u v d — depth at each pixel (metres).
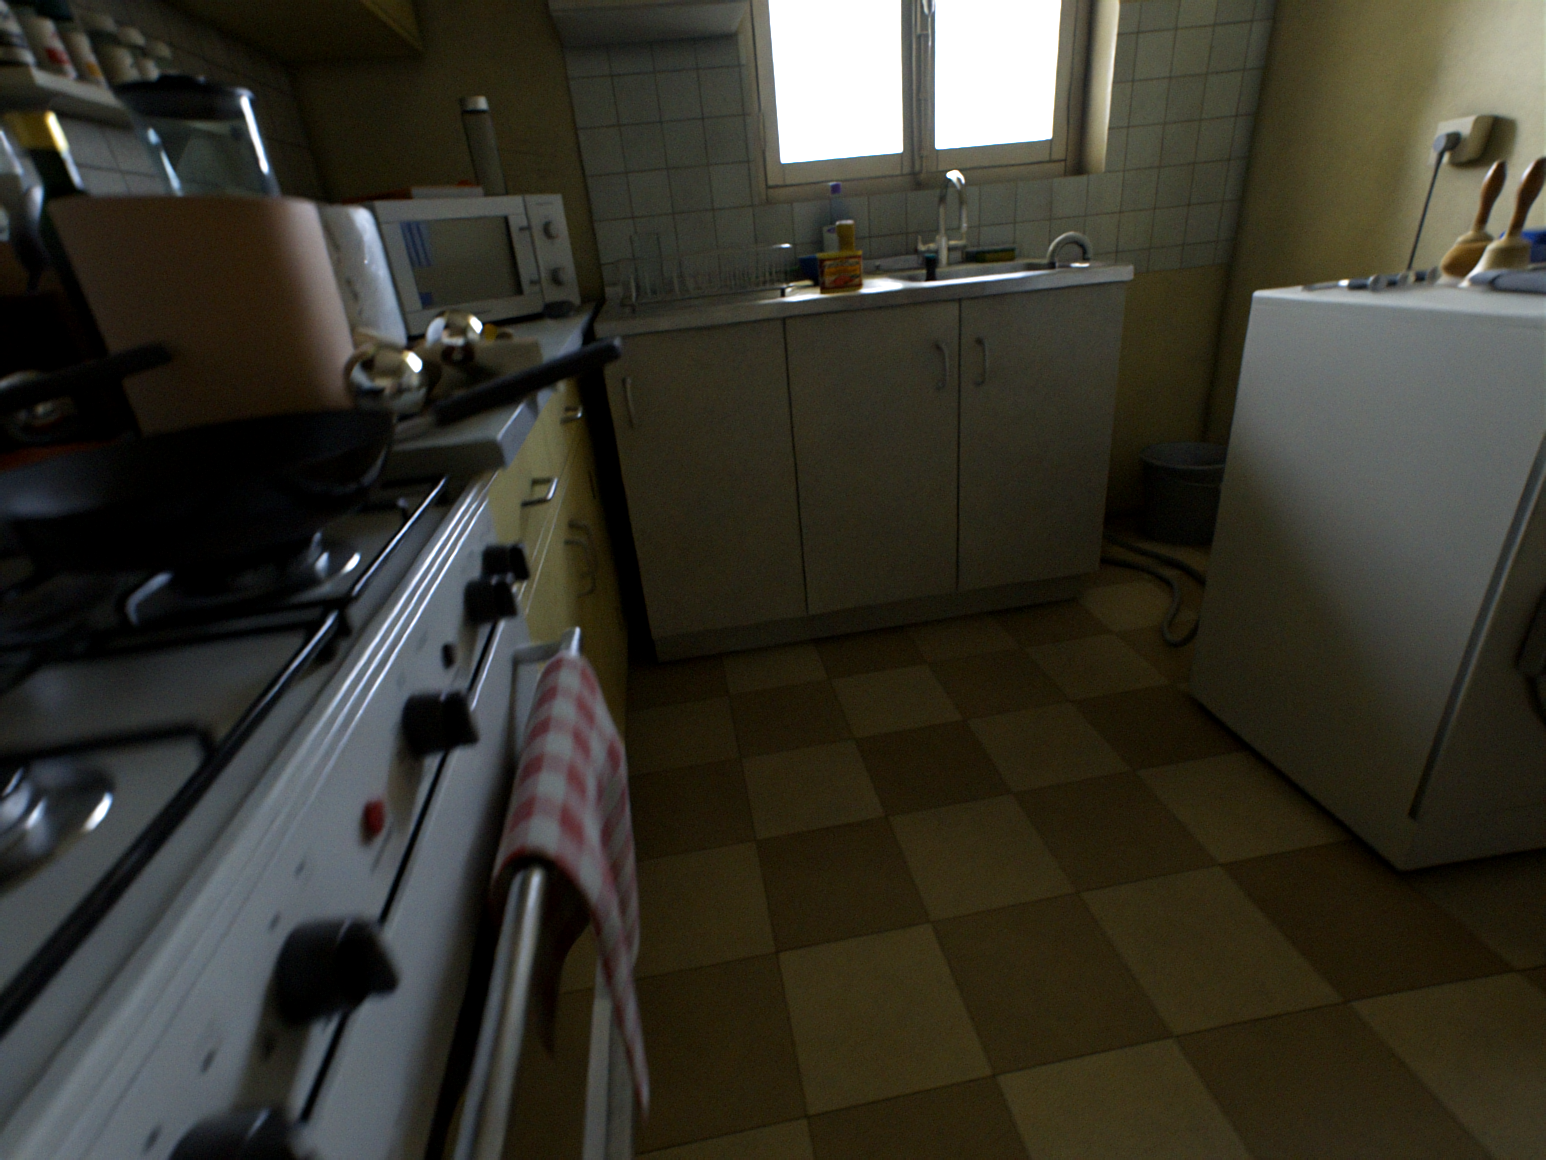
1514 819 1.198
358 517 0.642
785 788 1.547
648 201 2.040
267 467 0.600
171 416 0.672
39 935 0.256
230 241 0.644
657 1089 1.023
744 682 1.919
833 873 1.334
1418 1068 0.970
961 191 1.930
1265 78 2.139
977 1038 1.046
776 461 1.793
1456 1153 0.890
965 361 1.762
